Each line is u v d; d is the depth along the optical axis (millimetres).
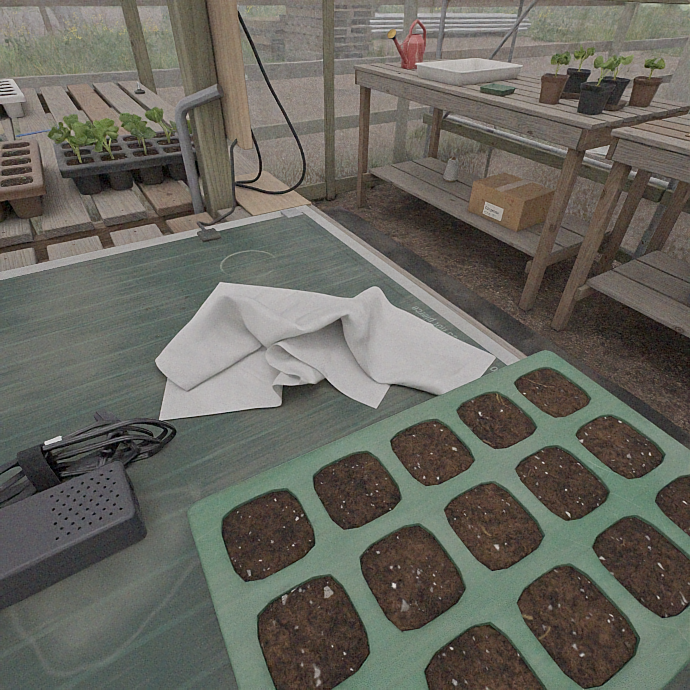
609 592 241
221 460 375
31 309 538
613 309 2003
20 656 264
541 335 1837
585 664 218
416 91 2063
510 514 278
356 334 436
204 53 712
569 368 381
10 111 1356
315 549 255
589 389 362
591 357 1740
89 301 554
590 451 317
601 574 247
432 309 555
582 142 1498
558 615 234
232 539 262
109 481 320
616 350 1776
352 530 265
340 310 433
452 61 2200
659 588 245
